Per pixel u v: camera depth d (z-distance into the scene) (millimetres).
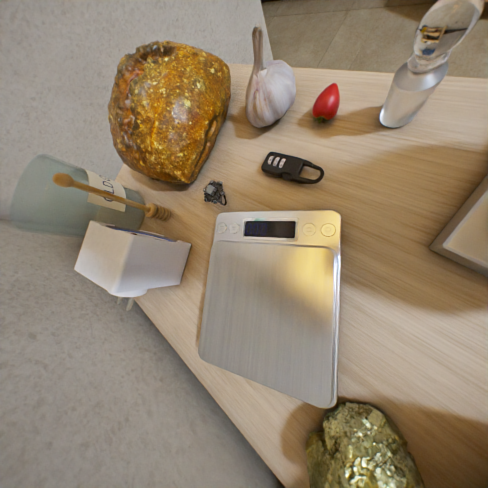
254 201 186
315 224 144
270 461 141
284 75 150
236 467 139
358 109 160
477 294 111
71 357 149
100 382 144
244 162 200
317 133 171
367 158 150
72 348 155
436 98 137
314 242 142
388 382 121
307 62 1127
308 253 135
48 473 96
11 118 226
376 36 979
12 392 115
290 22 1237
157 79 157
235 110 219
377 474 91
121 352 174
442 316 116
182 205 227
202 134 184
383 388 121
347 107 164
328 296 125
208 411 166
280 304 137
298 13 1222
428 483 106
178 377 181
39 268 215
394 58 922
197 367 180
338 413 119
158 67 157
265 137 194
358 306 135
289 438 138
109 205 209
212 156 221
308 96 182
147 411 142
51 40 222
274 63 154
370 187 145
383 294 130
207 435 148
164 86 159
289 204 170
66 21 224
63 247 273
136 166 198
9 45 202
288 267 140
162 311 211
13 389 117
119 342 182
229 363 146
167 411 149
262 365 135
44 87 234
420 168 134
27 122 237
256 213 167
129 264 145
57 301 188
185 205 225
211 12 343
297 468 133
